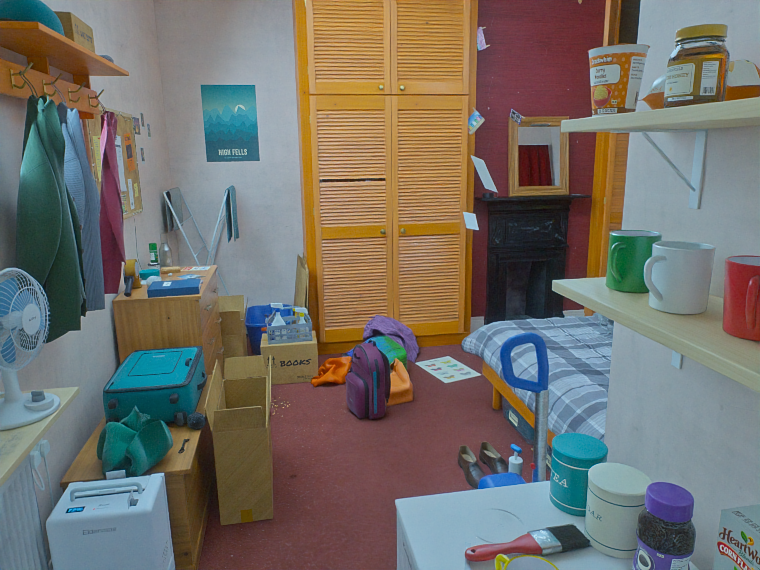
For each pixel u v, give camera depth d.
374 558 2.166
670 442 1.036
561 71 4.394
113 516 1.679
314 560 2.161
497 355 2.975
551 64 4.368
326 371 3.897
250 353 4.422
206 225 4.612
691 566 0.921
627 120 0.789
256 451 2.330
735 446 0.884
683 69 0.701
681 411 1.003
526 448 2.949
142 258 3.447
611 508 0.927
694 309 0.801
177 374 2.351
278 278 4.814
